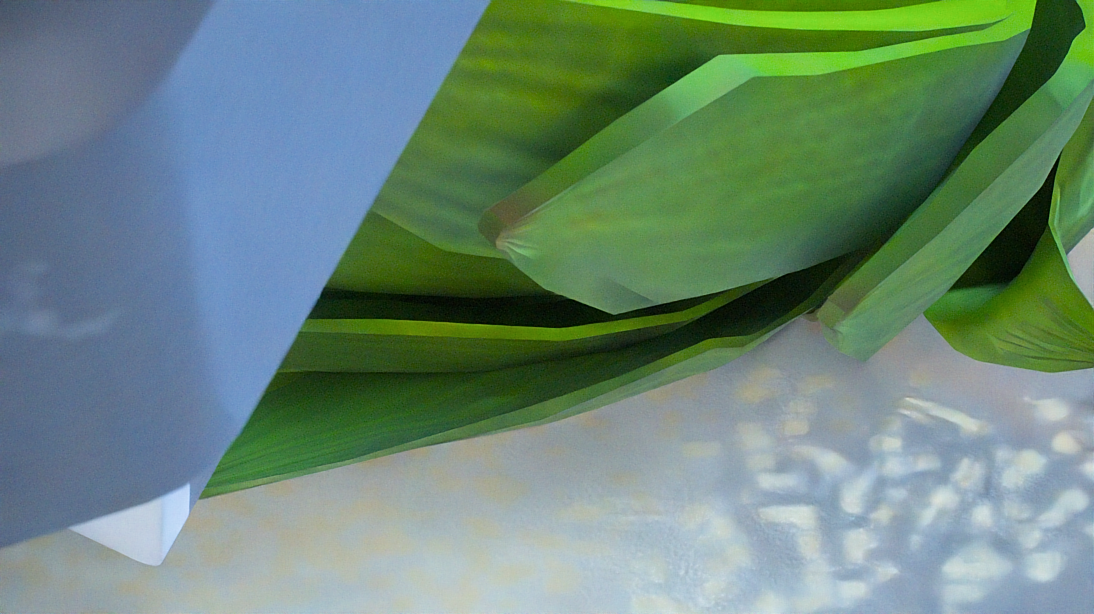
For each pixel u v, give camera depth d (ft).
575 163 0.459
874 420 0.671
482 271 0.555
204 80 0.245
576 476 0.663
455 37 0.317
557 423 0.675
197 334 0.274
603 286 0.492
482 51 0.477
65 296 0.253
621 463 0.665
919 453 0.663
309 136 0.281
